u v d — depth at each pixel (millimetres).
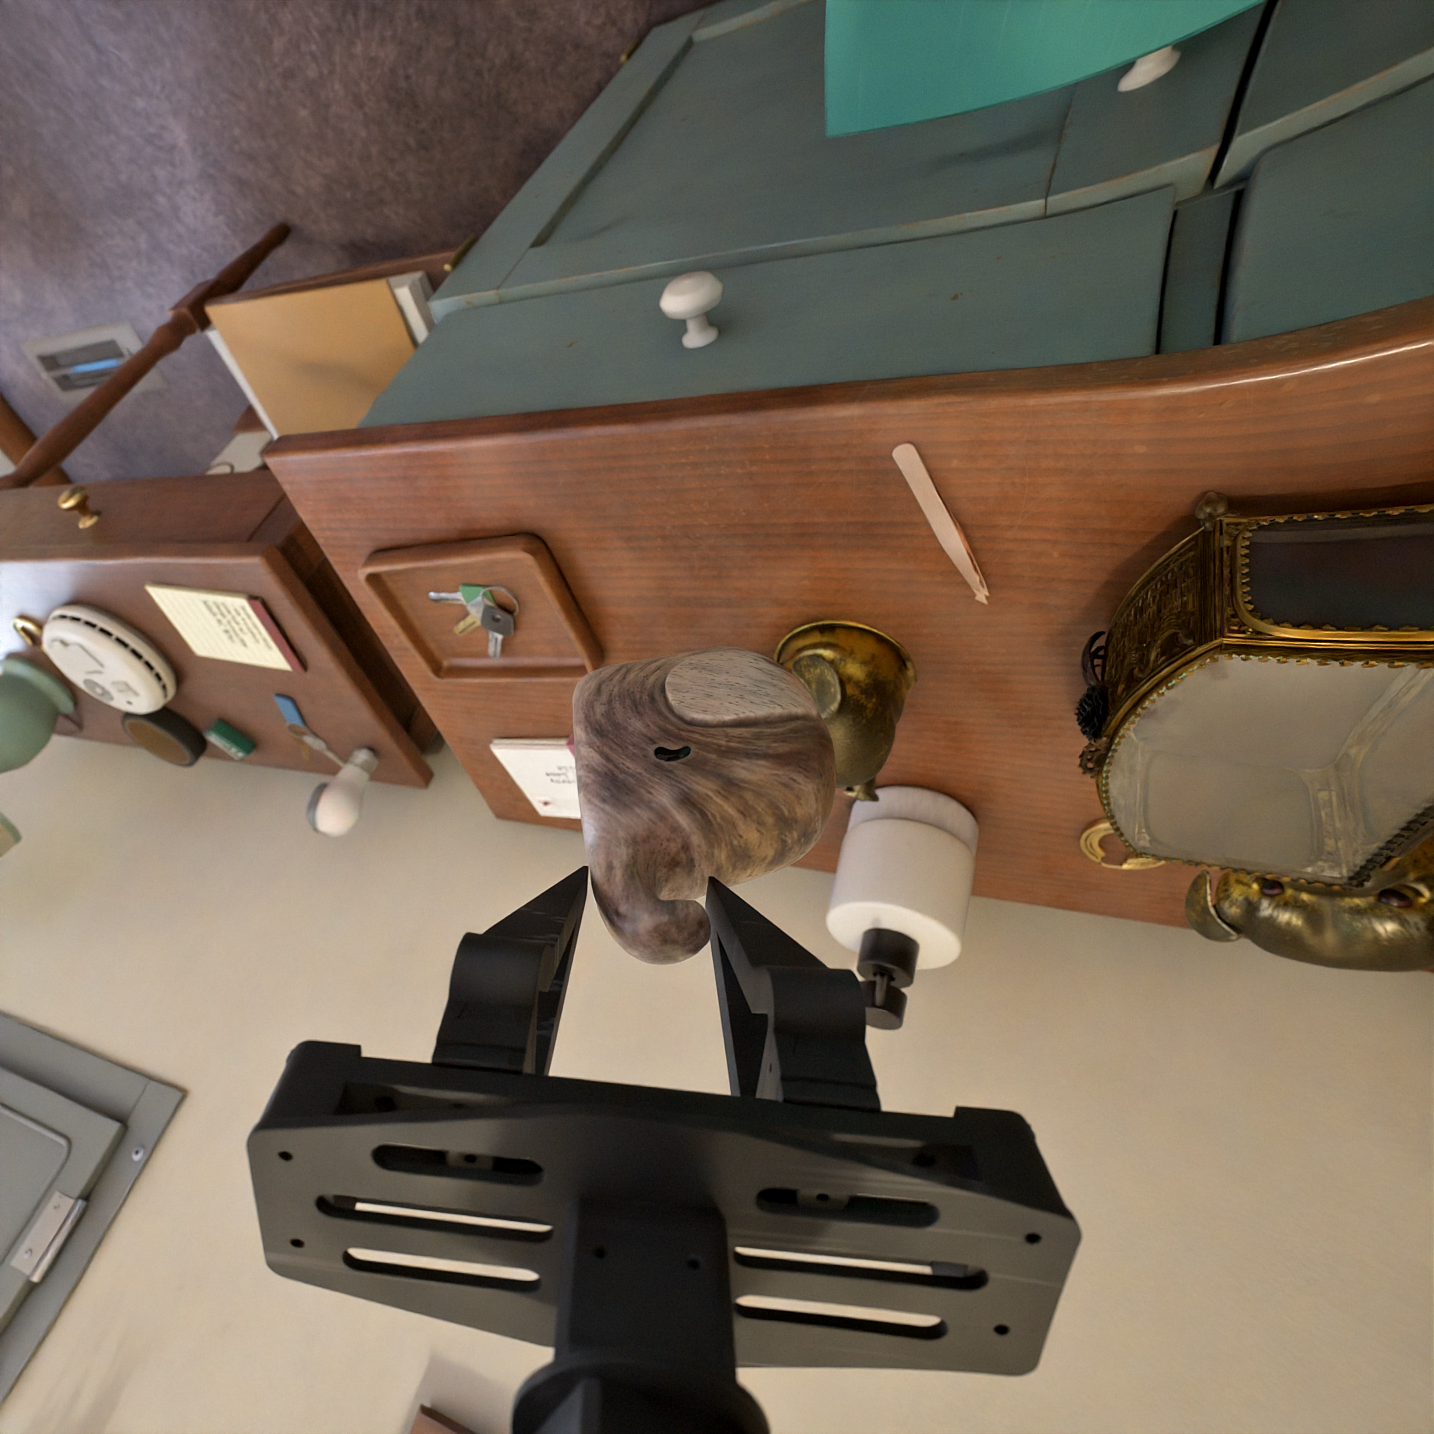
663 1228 159
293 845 949
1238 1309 496
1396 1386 479
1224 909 467
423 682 694
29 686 1011
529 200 723
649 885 251
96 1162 763
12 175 1507
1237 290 382
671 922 238
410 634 621
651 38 910
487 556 521
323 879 904
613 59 1043
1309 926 439
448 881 849
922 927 526
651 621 541
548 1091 178
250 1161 171
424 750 916
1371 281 357
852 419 392
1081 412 353
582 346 546
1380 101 426
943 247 482
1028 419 363
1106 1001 600
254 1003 835
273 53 1185
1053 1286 162
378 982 804
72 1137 787
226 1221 709
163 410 1831
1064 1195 541
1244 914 461
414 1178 168
